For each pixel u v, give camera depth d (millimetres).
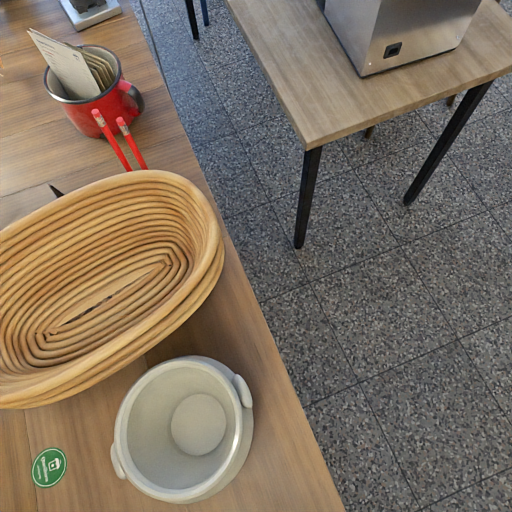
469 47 980
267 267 1585
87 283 474
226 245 551
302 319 1499
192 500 361
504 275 1532
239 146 1817
